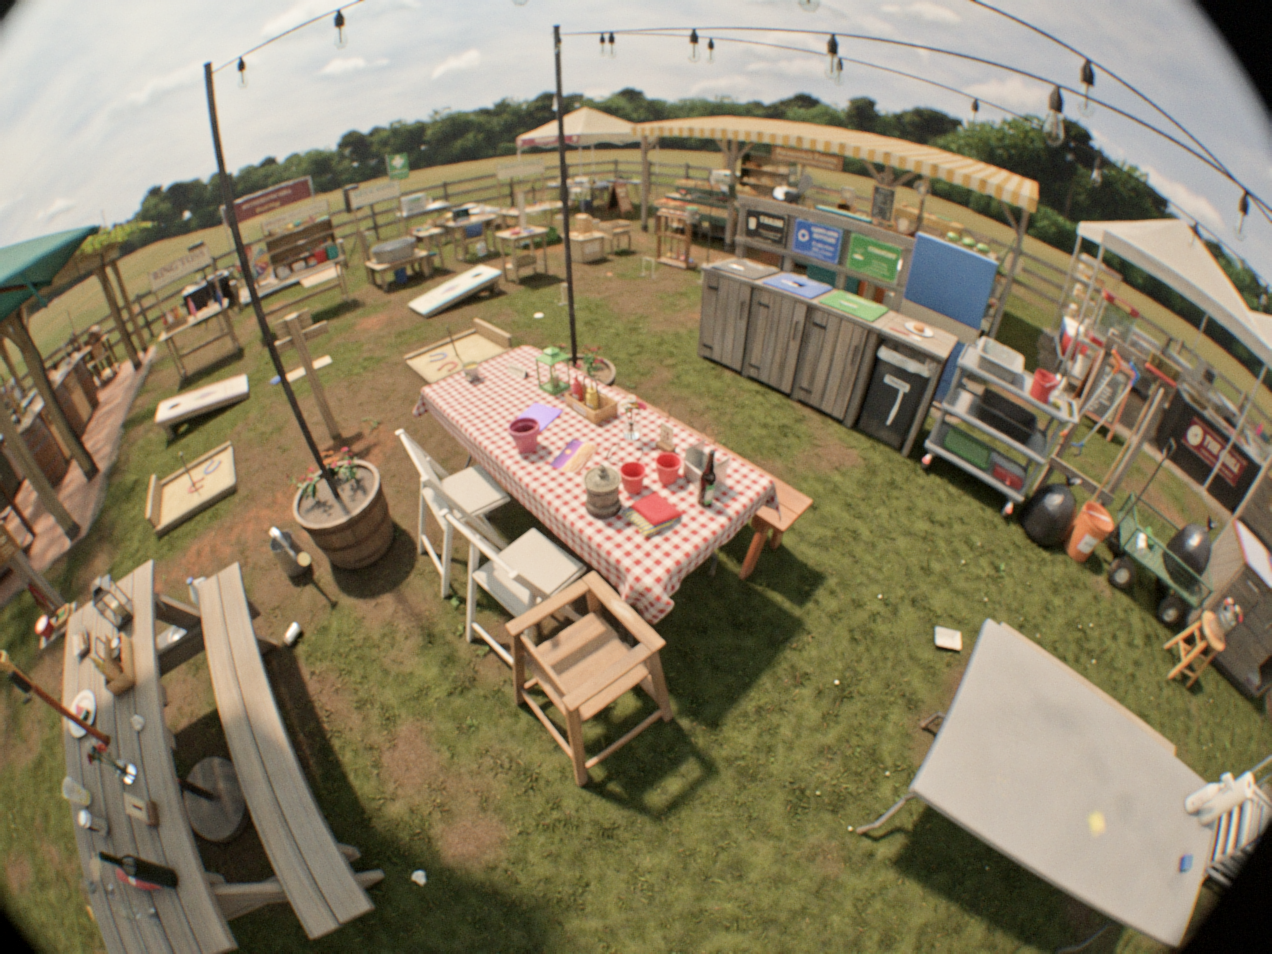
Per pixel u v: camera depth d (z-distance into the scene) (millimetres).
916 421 2924
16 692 1112
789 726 1738
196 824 1109
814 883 1175
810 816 1406
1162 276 2250
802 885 1179
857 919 1005
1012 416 2551
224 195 1256
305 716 1733
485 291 6100
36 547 2281
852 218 3449
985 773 853
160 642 1883
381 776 1564
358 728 1729
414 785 1552
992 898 856
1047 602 1977
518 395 2452
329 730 1698
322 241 5900
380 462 3230
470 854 1341
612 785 1595
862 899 1070
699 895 1208
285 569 2361
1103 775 660
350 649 2053
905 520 2633
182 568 2365
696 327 4887
